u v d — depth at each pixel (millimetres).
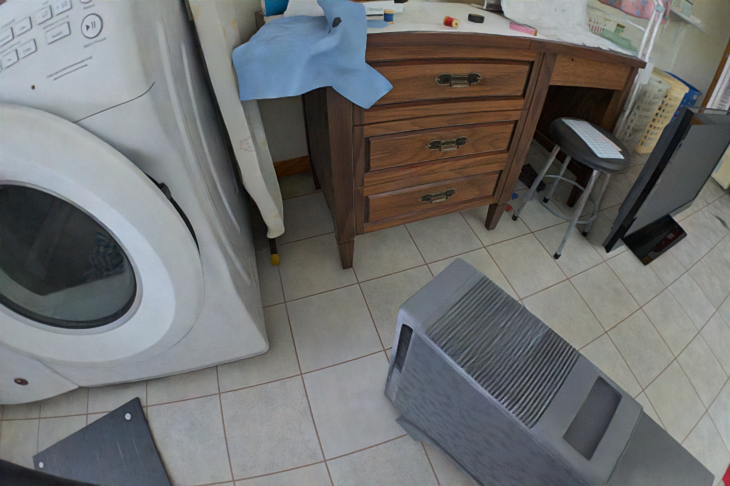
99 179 313
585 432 335
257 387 826
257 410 781
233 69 658
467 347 427
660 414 714
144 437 671
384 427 768
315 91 816
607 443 311
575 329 953
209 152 649
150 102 334
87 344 536
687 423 670
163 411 743
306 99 1031
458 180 979
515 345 427
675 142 717
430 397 550
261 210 966
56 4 195
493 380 393
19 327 425
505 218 1306
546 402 360
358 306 1018
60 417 653
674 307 986
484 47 667
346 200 880
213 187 652
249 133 723
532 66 744
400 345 539
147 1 310
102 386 757
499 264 1140
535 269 1126
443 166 911
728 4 1019
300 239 1205
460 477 673
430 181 937
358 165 811
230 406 781
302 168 1463
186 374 829
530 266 1135
